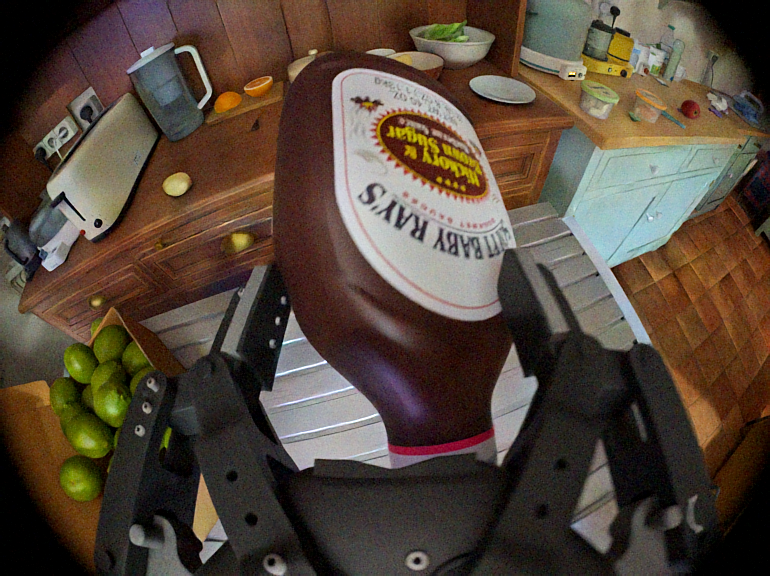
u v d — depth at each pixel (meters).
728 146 0.610
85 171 0.354
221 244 0.577
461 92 0.570
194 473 0.063
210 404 0.058
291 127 0.103
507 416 0.351
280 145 0.110
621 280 1.284
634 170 0.610
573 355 0.061
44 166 0.507
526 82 0.603
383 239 0.088
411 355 0.085
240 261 0.626
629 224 0.906
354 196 0.089
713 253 1.297
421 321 0.088
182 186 0.448
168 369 0.337
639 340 0.377
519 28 0.501
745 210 1.477
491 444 0.092
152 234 0.458
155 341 0.403
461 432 0.088
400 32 0.671
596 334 0.402
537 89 0.609
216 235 0.542
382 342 0.084
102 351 0.308
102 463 0.254
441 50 0.568
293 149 0.098
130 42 0.416
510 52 0.572
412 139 0.107
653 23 0.654
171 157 0.568
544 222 0.503
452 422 0.089
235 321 0.078
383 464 0.335
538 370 0.076
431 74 0.521
